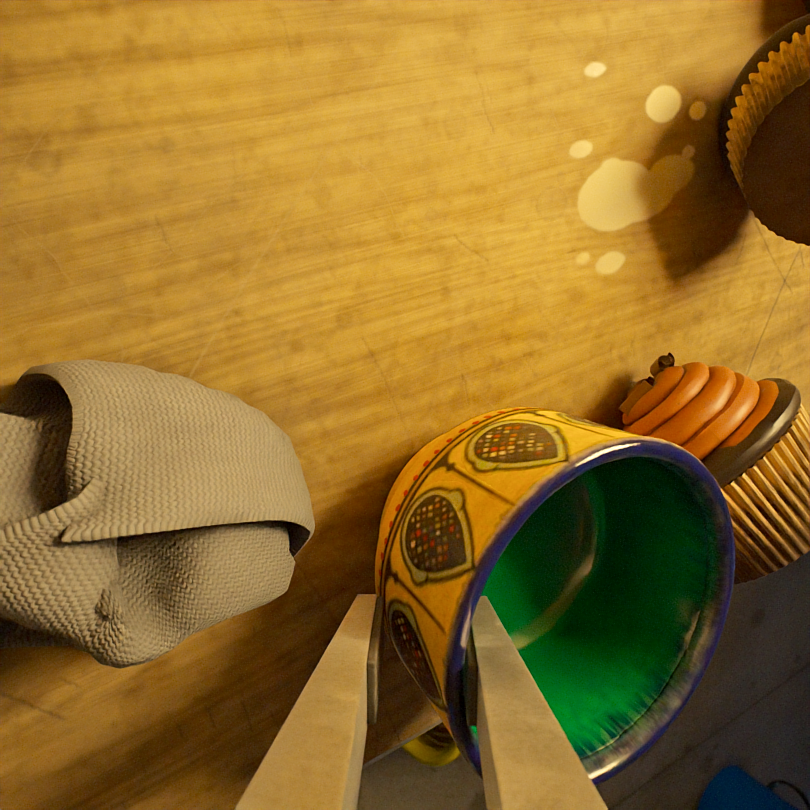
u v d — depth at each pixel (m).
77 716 0.169
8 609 0.117
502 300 0.200
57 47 0.137
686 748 1.892
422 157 0.179
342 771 0.101
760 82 0.200
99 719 0.171
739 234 0.241
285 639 0.191
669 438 0.196
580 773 0.101
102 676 0.169
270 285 0.168
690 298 0.236
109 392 0.131
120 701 0.173
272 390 0.174
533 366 0.211
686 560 0.179
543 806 0.094
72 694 0.167
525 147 0.193
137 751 0.178
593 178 0.205
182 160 0.152
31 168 0.140
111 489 0.124
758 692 2.002
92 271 0.149
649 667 0.182
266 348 0.171
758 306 0.254
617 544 0.201
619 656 0.189
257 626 0.186
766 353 0.262
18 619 0.120
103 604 0.125
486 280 0.196
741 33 0.221
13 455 0.126
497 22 0.180
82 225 0.146
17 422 0.128
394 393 0.190
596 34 0.195
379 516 0.197
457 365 0.198
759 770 2.103
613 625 0.196
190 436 0.138
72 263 0.147
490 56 0.182
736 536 0.192
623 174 0.210
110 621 0.124
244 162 0.159
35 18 0.134
